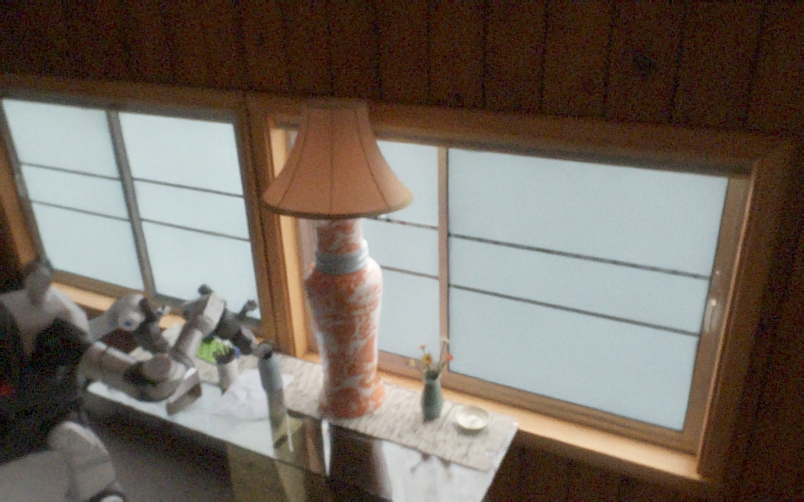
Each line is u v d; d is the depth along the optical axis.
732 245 1.862
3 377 1.750
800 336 1.785
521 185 2.089
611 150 1.839
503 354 2.377
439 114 1.985
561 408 2.351
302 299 2.681
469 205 2.201
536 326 2.269
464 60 1.901
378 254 2.498
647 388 2.172
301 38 2.115
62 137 2.999
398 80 2.019
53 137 3.027
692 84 1.661
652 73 1.692
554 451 2.295
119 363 1.677
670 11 1.619
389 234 2.439
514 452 2.394
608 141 1.799
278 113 2.270
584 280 2.121
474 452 2.137
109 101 2.652
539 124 1.861
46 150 3.087
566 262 2.124
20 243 3.345
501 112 1.898
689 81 1.661
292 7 2.085
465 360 2.465
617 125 1.766
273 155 2.356
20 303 1.832
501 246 2.207
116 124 2.825
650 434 2.224
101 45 2.522
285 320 2.642
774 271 1.749
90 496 2.084
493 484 2.502
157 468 3.149
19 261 3.367
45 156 3.108
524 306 2.259
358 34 2.019
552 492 2.388
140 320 2.172
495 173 2.113
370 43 2.013
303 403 2.390
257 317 2.941
